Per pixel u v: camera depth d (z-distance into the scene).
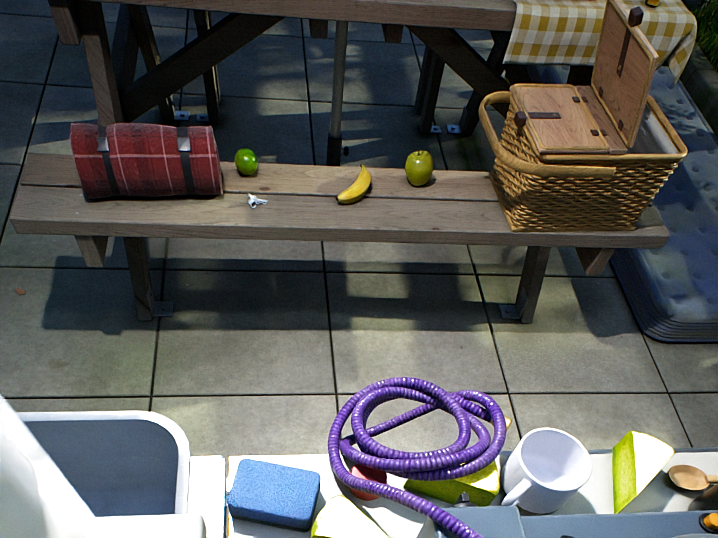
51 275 1.815
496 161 1.454
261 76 2.491
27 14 2.543
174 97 2.352
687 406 1.793
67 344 1.688
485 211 1.438
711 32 2.790
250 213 1.352
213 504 0.587
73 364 1.655
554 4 1.326
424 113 2.320
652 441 0.623
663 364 1.872
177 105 2.327
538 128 1.248
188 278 1.864
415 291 1.929
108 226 1.306
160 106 2.184
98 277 1.830
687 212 2.109
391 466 0.562
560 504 0.588
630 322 1.954
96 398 1.609
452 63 1.627
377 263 1.980
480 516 0.504
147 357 1.692
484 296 1.949
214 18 2.687
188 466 0.473
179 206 1.341
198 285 1.852
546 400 1.751
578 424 1.718
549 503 0.579
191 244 1.943
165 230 1.327
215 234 1.347
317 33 1.336
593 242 1.456
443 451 0.574
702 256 1.992
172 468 0.537
